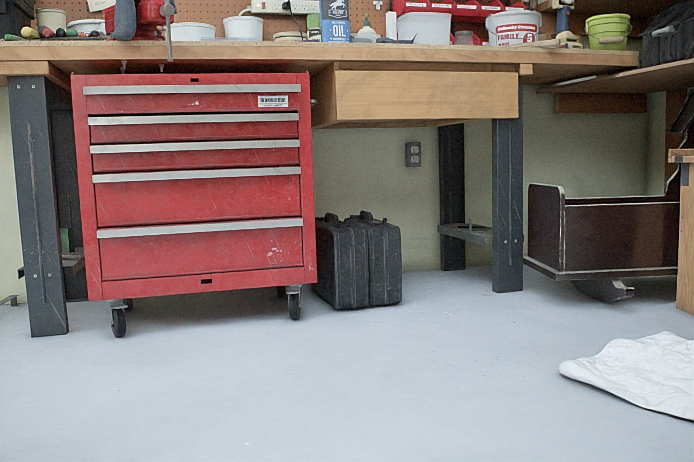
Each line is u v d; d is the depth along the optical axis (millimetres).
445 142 2536
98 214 1645
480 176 2616
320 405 1194
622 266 1845
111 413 1177
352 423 1106
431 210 2574
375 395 1236
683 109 2070
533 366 1370
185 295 2247
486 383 1278
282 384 1314
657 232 1836
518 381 1282
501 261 2100
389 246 1939
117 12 1653
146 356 1533
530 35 2184
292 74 1736
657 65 1930
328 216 2083
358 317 1857
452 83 1956
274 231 1778
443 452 983
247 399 1235
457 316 1828
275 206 1771
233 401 1226
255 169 1717
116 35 1655
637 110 2740
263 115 1706
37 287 1718
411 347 1544
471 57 1949
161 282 1706
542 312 1837
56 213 1729
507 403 1170
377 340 1614
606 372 1295
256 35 2156
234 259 1757
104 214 1649
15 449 1025
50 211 1705
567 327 1667
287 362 1459
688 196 1734
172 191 1690
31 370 1441
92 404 1224
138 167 1656
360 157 2467
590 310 1837
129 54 1681
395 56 1883
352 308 1934
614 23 2085
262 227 1741
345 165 2454
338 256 1893
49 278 1724
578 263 1839
